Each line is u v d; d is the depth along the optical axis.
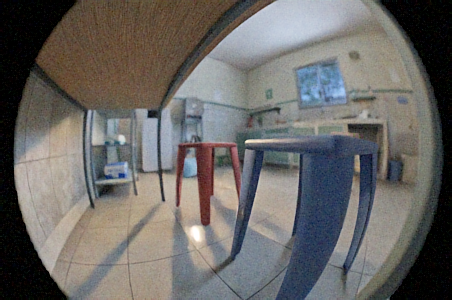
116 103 0.602
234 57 2.996
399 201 0.359
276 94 3.037
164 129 2.021
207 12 0.166
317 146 0.141
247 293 0.237
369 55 0.946
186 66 0.355
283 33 1.842
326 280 0.204
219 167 2.593
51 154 0.202
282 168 2.359
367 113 1.158
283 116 2.942
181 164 0.868
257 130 2.895
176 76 0.442
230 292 0.244
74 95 0.296
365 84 1.259
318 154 0.146
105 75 0.294
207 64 2.931
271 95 3.164
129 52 0.236
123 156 2.016
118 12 0.084
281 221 0.655
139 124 2.176
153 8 0.119
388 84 0.822
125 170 1.033
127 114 1.097
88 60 0.169
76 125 0.451
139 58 0.283
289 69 2.605
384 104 1.014
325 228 0.114
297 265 0.135
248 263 0.374
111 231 0.419
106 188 0.980
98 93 0.399
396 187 0.571
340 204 0.118
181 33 0.224
